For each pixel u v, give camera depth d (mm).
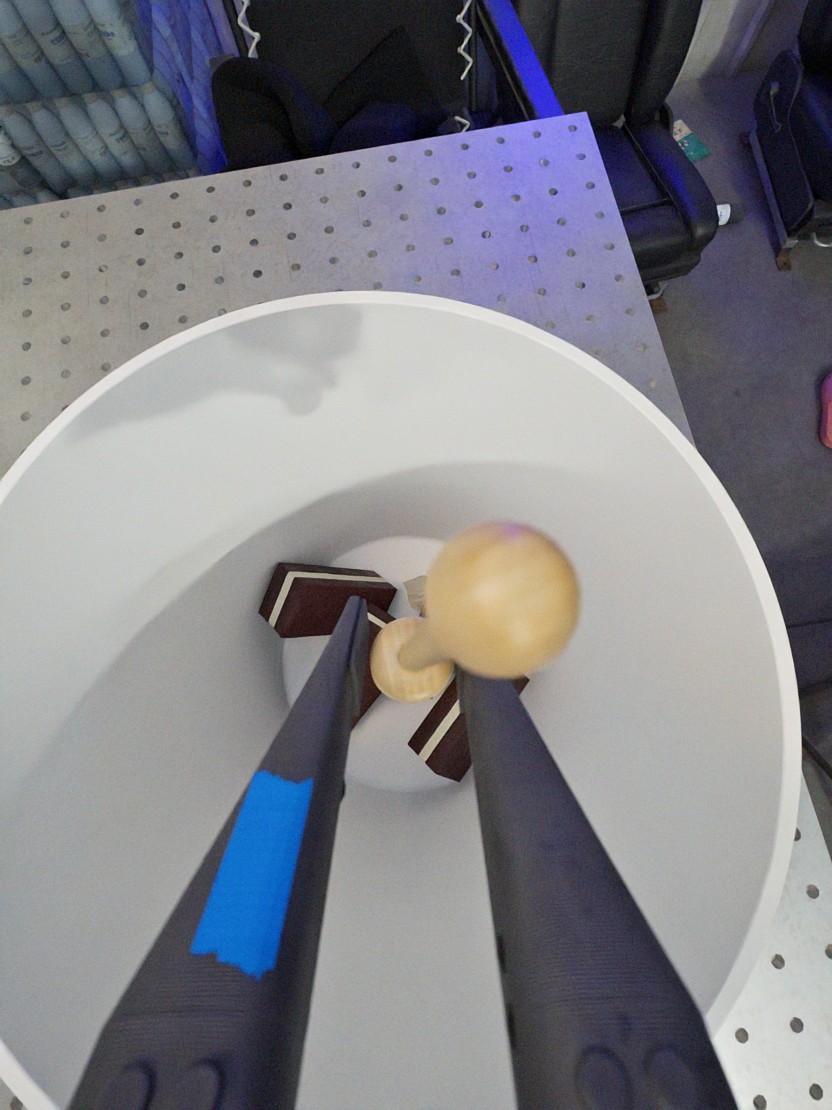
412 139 1111
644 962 50
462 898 268
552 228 619
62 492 197
